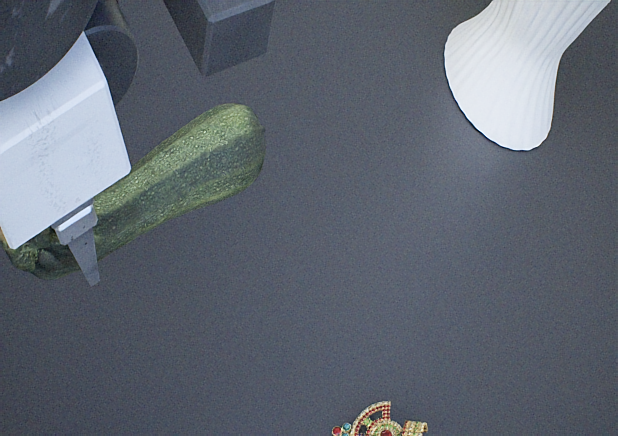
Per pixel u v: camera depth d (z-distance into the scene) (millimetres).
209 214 806
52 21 428
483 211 904
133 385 718
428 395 797
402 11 988
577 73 1034
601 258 926
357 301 815
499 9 927
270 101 880
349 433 751
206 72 469
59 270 583
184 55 872
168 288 764
